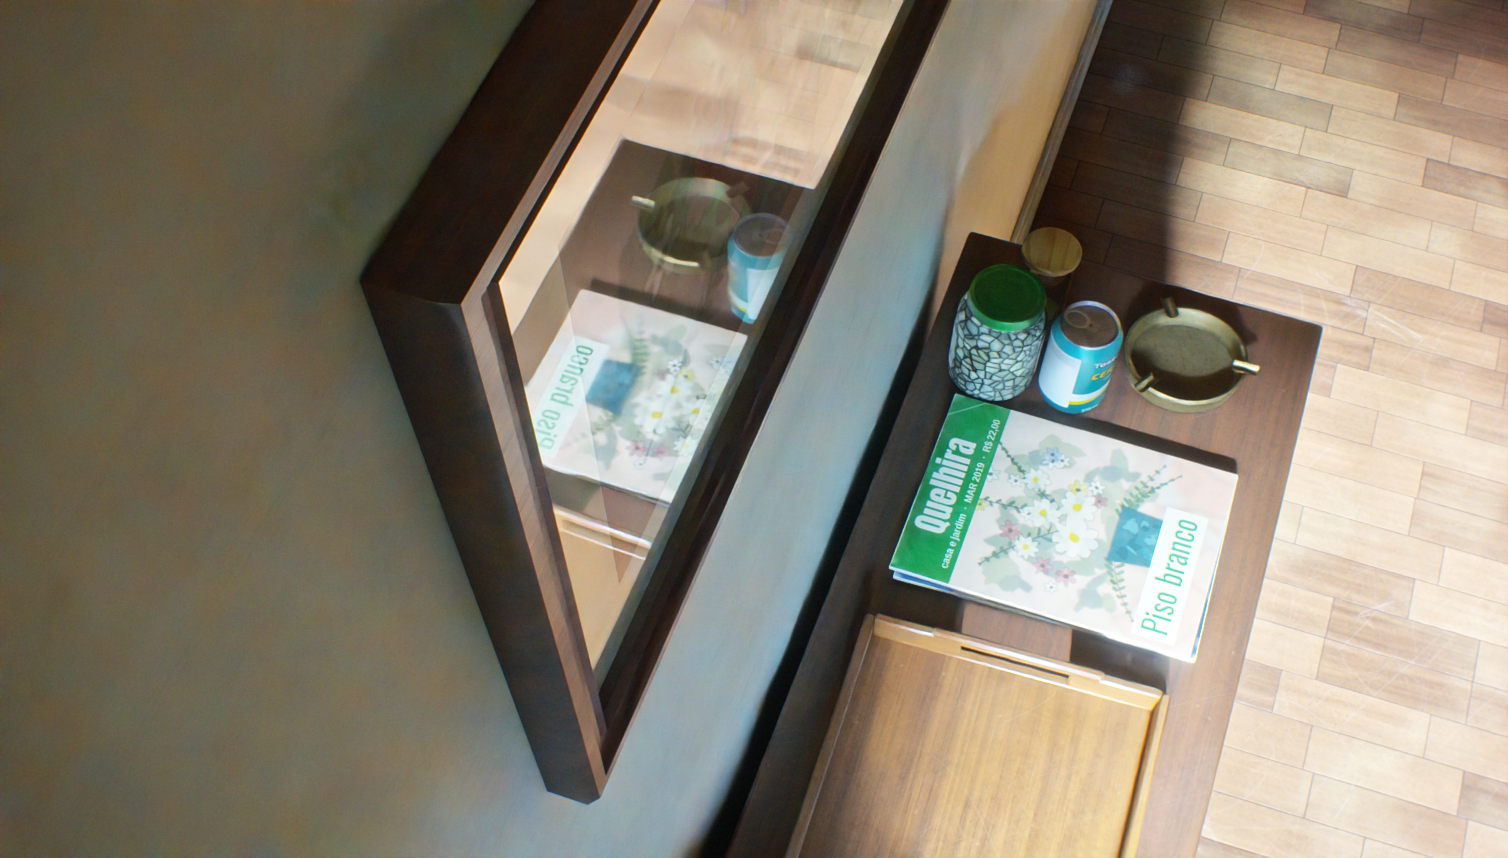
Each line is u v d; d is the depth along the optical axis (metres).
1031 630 1.497
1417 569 2.409
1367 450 2.517
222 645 0.428
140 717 0.397
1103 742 1.433
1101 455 1.576
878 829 1.393
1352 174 2.807
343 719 0.525
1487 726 2.279
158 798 0.419
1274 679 2.320
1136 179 2.801
